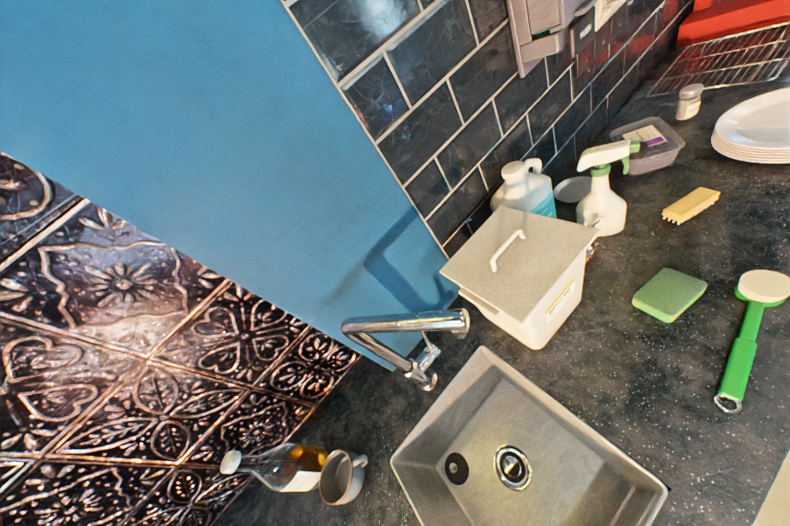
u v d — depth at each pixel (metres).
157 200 0.305
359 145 0.419
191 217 0.329
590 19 0.464
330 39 0.340
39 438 0.391
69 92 0.244
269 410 0.615
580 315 0.543
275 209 0.382
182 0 0.263
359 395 0.702
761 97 0.586
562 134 0.733
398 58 0.398
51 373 0.373
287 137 0.358
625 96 0.869
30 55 0.225
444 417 0.627
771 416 0.345
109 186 0.279
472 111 0.518
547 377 0.504
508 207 0.571
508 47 0.513
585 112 0.762
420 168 0.500
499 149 0.605
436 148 0.500
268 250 0.397
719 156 0.601
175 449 0.517
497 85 0.531
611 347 0.481
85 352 0.386
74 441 0.416
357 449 0.611
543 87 0.615
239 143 0.330
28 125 0.237
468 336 0.644
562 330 0.542
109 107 0.260
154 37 0.261
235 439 0.590
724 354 0.402
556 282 0.393
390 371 0.698
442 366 0.630
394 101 0.419
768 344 0.386
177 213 0.320
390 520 0.491
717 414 0.370
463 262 0.518
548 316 0.465
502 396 0.703
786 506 0.741
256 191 0.360
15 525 0.413
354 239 0.476
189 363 0.472
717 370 0.396
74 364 0.384
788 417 0.338
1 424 0.362
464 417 0.688
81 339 0.379
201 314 0.457
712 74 0.764
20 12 0.216
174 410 0.487
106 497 0.476
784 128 0.529
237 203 0.352
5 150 0.235
